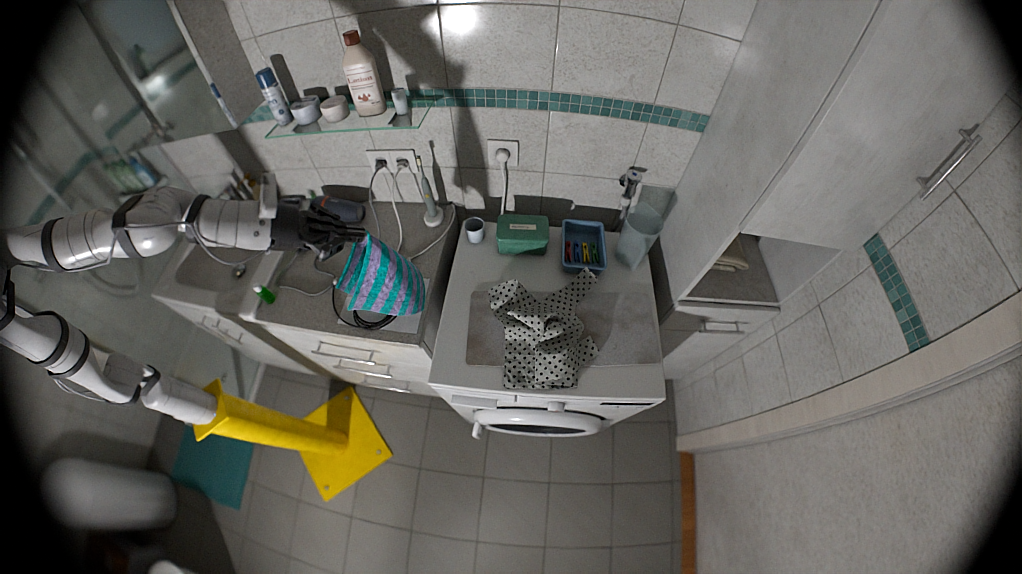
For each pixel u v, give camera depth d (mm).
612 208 1015
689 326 965
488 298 870
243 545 999
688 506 1236
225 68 530
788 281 807
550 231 1010
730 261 868
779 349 841
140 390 423
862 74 270
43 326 192
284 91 687
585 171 900
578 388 748
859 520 453
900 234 446
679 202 883
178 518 981
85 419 765
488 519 1222
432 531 1176
